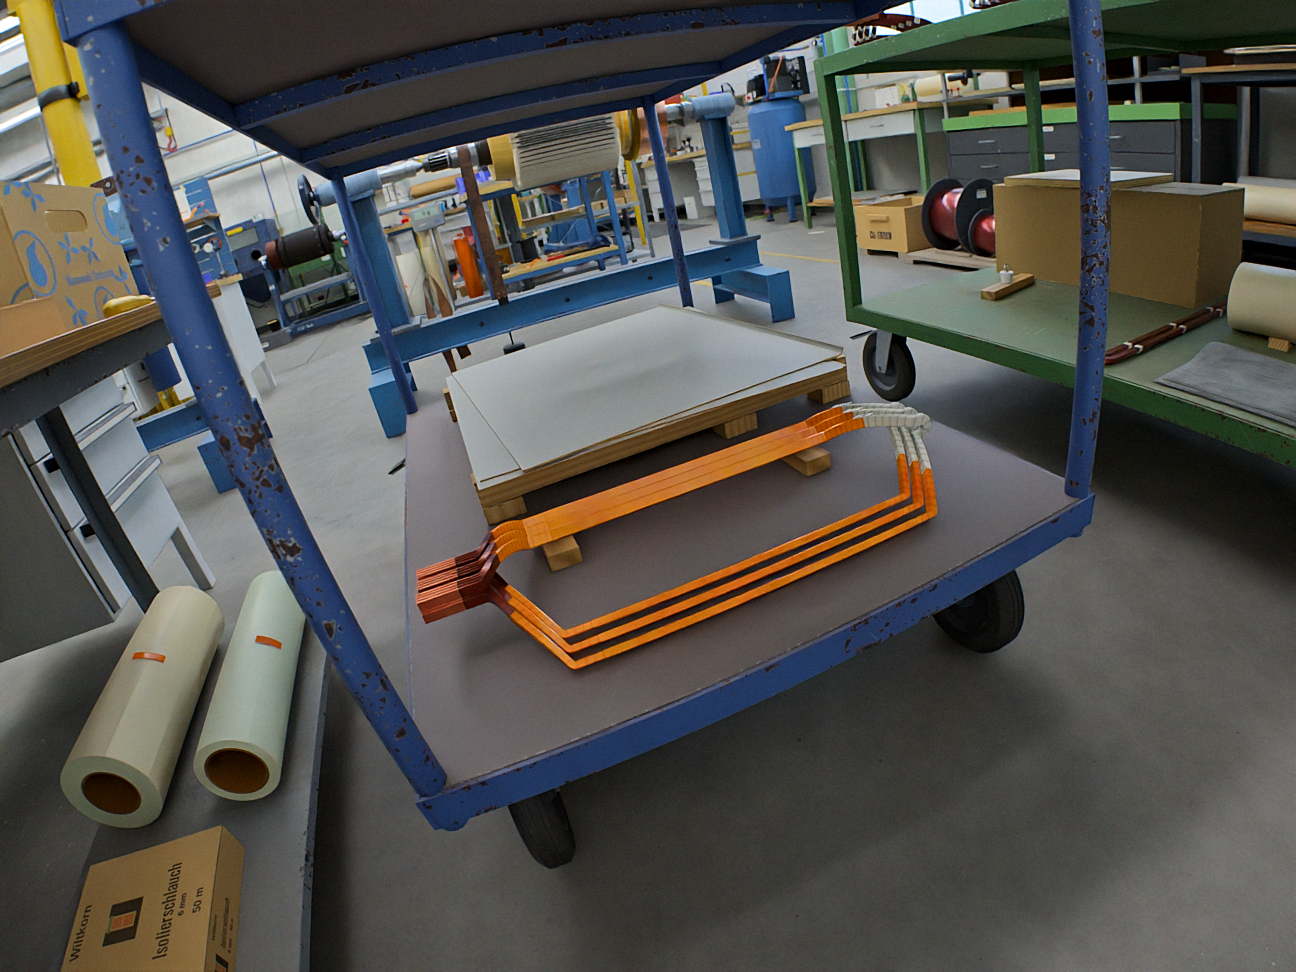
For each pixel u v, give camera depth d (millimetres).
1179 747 606
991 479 732
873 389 1726
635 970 559
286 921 521
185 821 651
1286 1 602
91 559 997
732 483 865
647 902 630
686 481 814
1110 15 834
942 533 662
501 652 641
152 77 338
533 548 818
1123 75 2604
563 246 6298
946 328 1305
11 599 941
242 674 746
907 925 539
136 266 1238
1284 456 666
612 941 593
